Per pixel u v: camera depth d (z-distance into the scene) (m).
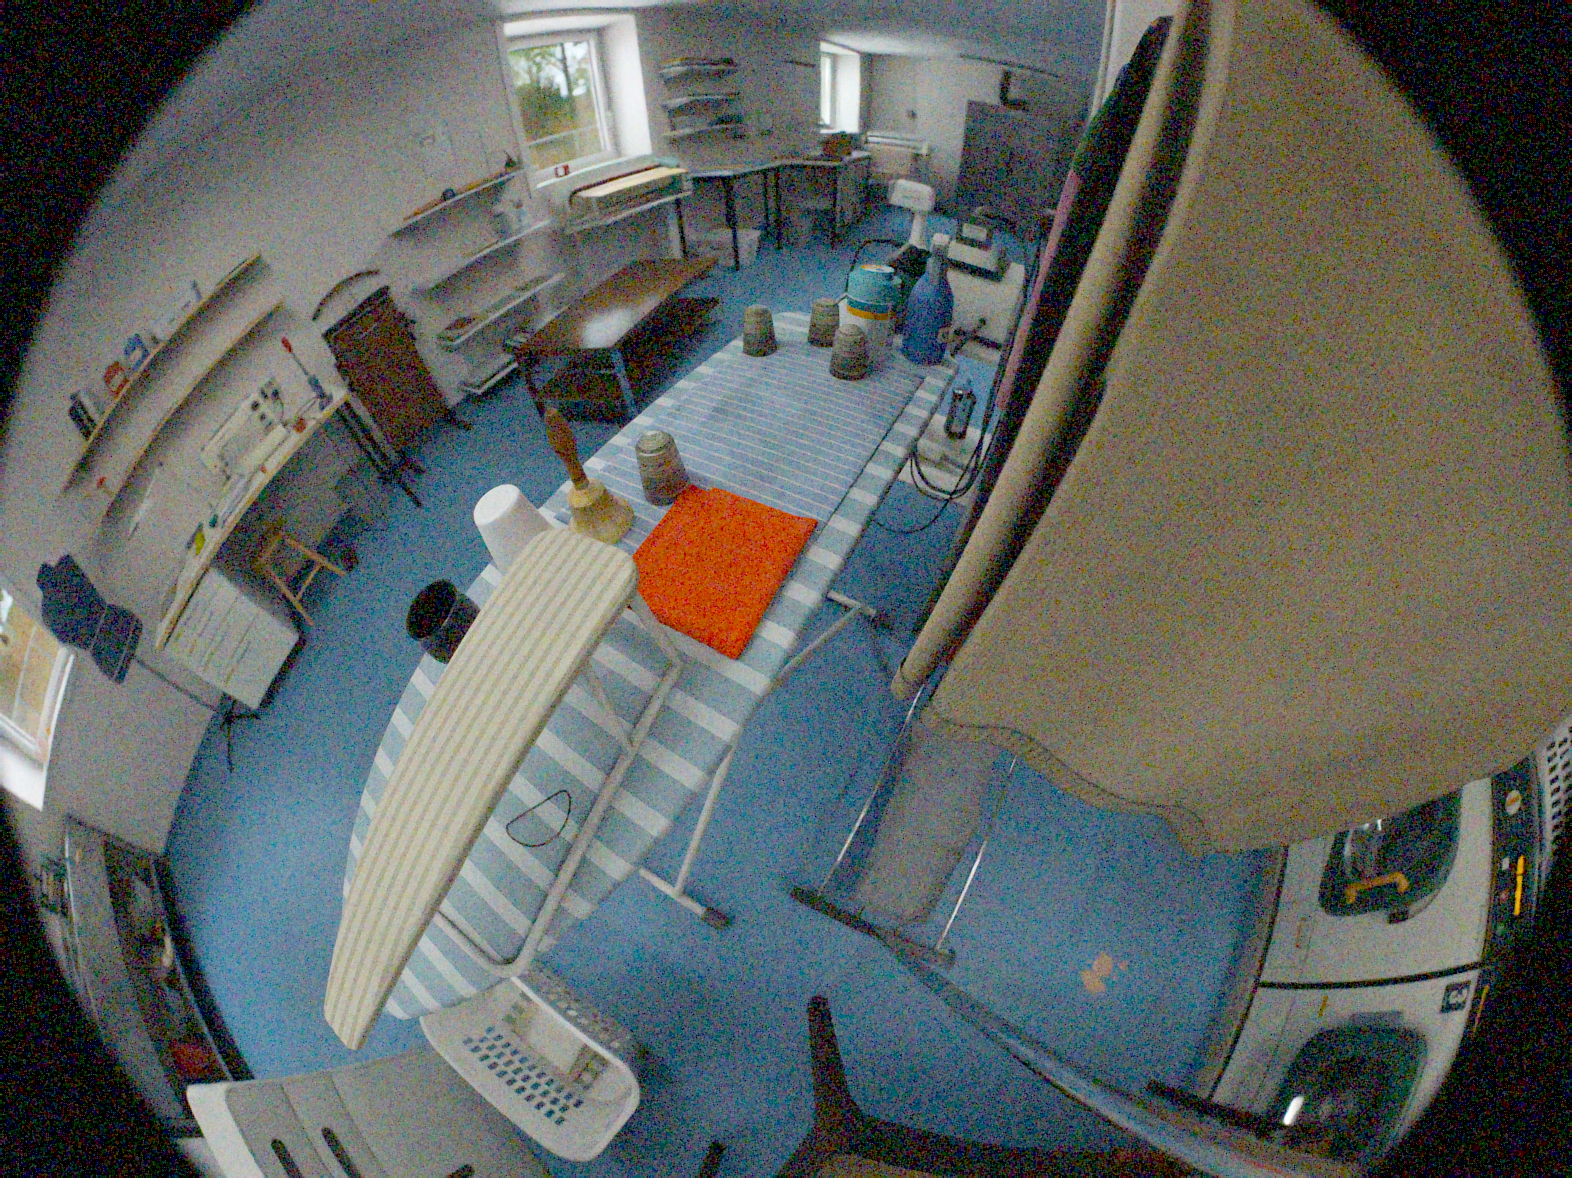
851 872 1.085
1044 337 0.282
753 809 1.178
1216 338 0.097
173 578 0.769
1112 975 0.846
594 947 0.971
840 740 1.271
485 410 2.238
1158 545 0.187
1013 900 1.011
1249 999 0.576
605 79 1.708
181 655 0.740
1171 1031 0.689
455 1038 0.644
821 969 0.954
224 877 0.795
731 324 2.546
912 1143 0.311
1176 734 0.264
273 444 1.057
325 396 1.181
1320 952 0.422
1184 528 0.171
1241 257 0.069
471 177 1.406
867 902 0.925
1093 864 1.032
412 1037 0.718
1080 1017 0.796
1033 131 2.944
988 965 0.925
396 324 1.531
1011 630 0.277
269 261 0.726
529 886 0.311
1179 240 0.077
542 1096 0.702
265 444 1.017
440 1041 0.598
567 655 0.286
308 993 0.675
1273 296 0.071
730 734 0.384
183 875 0.682
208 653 0.885
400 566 1.653
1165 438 0.139
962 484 1.335
